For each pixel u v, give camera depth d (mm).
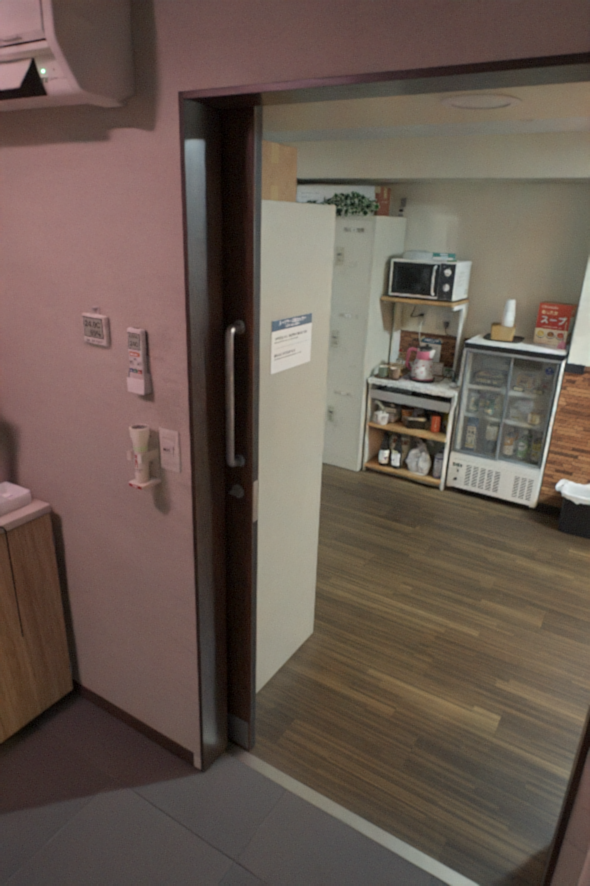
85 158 1464
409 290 3958
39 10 1134
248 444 1647
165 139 1322
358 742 2110
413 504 3915
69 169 1503
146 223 1421
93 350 1655
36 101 1348
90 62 1213
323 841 1769
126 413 1659
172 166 1333
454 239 4053
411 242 4214
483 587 3043
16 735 2087
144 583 1846
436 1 964
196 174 1345
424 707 2273
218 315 1521
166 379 1538
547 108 1408
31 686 2027
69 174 1508
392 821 1835
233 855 1721
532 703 2312
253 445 1644
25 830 1769
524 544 3471
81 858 1698
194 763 1992
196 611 1744
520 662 2527
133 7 1267
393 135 3579
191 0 1191
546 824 1844
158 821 1809
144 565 1819
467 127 3188
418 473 4213
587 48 878
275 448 2023
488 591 3011
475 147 3458
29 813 1819
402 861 1722
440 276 3824
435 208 4060
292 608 2417
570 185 3604
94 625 2072
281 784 1940
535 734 2170
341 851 1743
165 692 1960
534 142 3294
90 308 1612
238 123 1377
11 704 1970
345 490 4081
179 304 1440
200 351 1490
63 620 2087
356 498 3969
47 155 1530
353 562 3223
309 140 3946
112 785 1918
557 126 3053
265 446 1964
